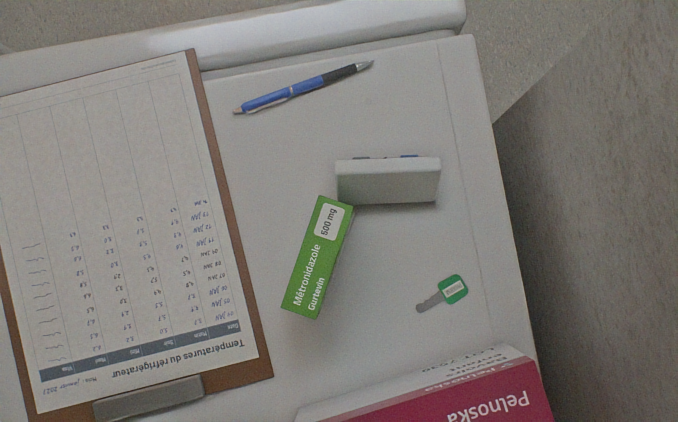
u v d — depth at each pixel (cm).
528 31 153.5
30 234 65.6
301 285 55.6
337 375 65.0
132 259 65.4
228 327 64.9
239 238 65.5
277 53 67.8
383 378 64.9
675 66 37.9
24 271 65.3
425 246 65.7
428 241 65.7
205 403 64.9
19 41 153.9
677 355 44.3
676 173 40.0
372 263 65.6
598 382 61.4
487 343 65.1
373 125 66.5
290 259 65.7
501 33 153.5
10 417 64.9
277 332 65.3
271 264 65.7
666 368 46.3
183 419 64.8
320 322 65.3
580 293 62.0
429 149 66.3
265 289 65.5
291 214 66.0
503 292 65.4
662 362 46.8
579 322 63.8
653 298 46.4
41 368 64.7
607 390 59.4
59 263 65.4
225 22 67.6
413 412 53.9
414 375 62.7
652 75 40.7
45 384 64.6
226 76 68.5
